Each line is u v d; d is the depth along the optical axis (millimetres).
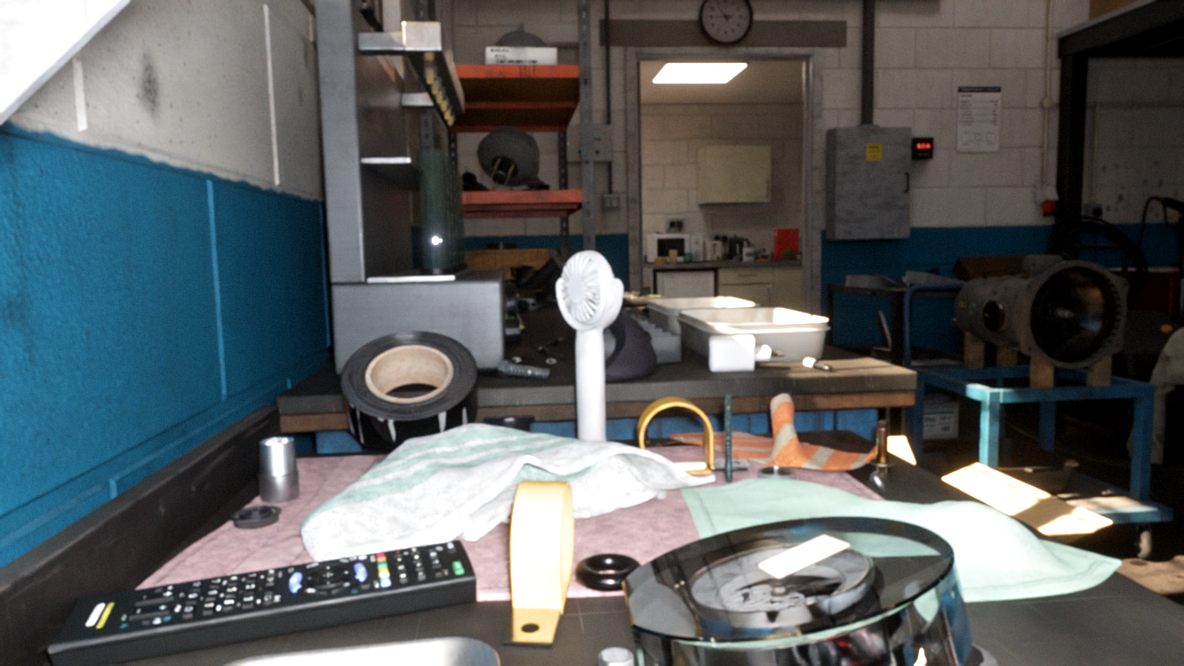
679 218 7471
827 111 4572
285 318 995
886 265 4701
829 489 585
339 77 893
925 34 4582
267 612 401
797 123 7487
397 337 842
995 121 4670
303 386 897
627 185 4506
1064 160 4635
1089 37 4392
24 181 468
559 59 4398
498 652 394
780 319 1191
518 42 2707
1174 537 2803
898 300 3488
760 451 738
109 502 485
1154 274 4139
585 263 732
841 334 4718
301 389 877
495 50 2357
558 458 592
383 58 1106
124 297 584
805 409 897
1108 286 2632
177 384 671
